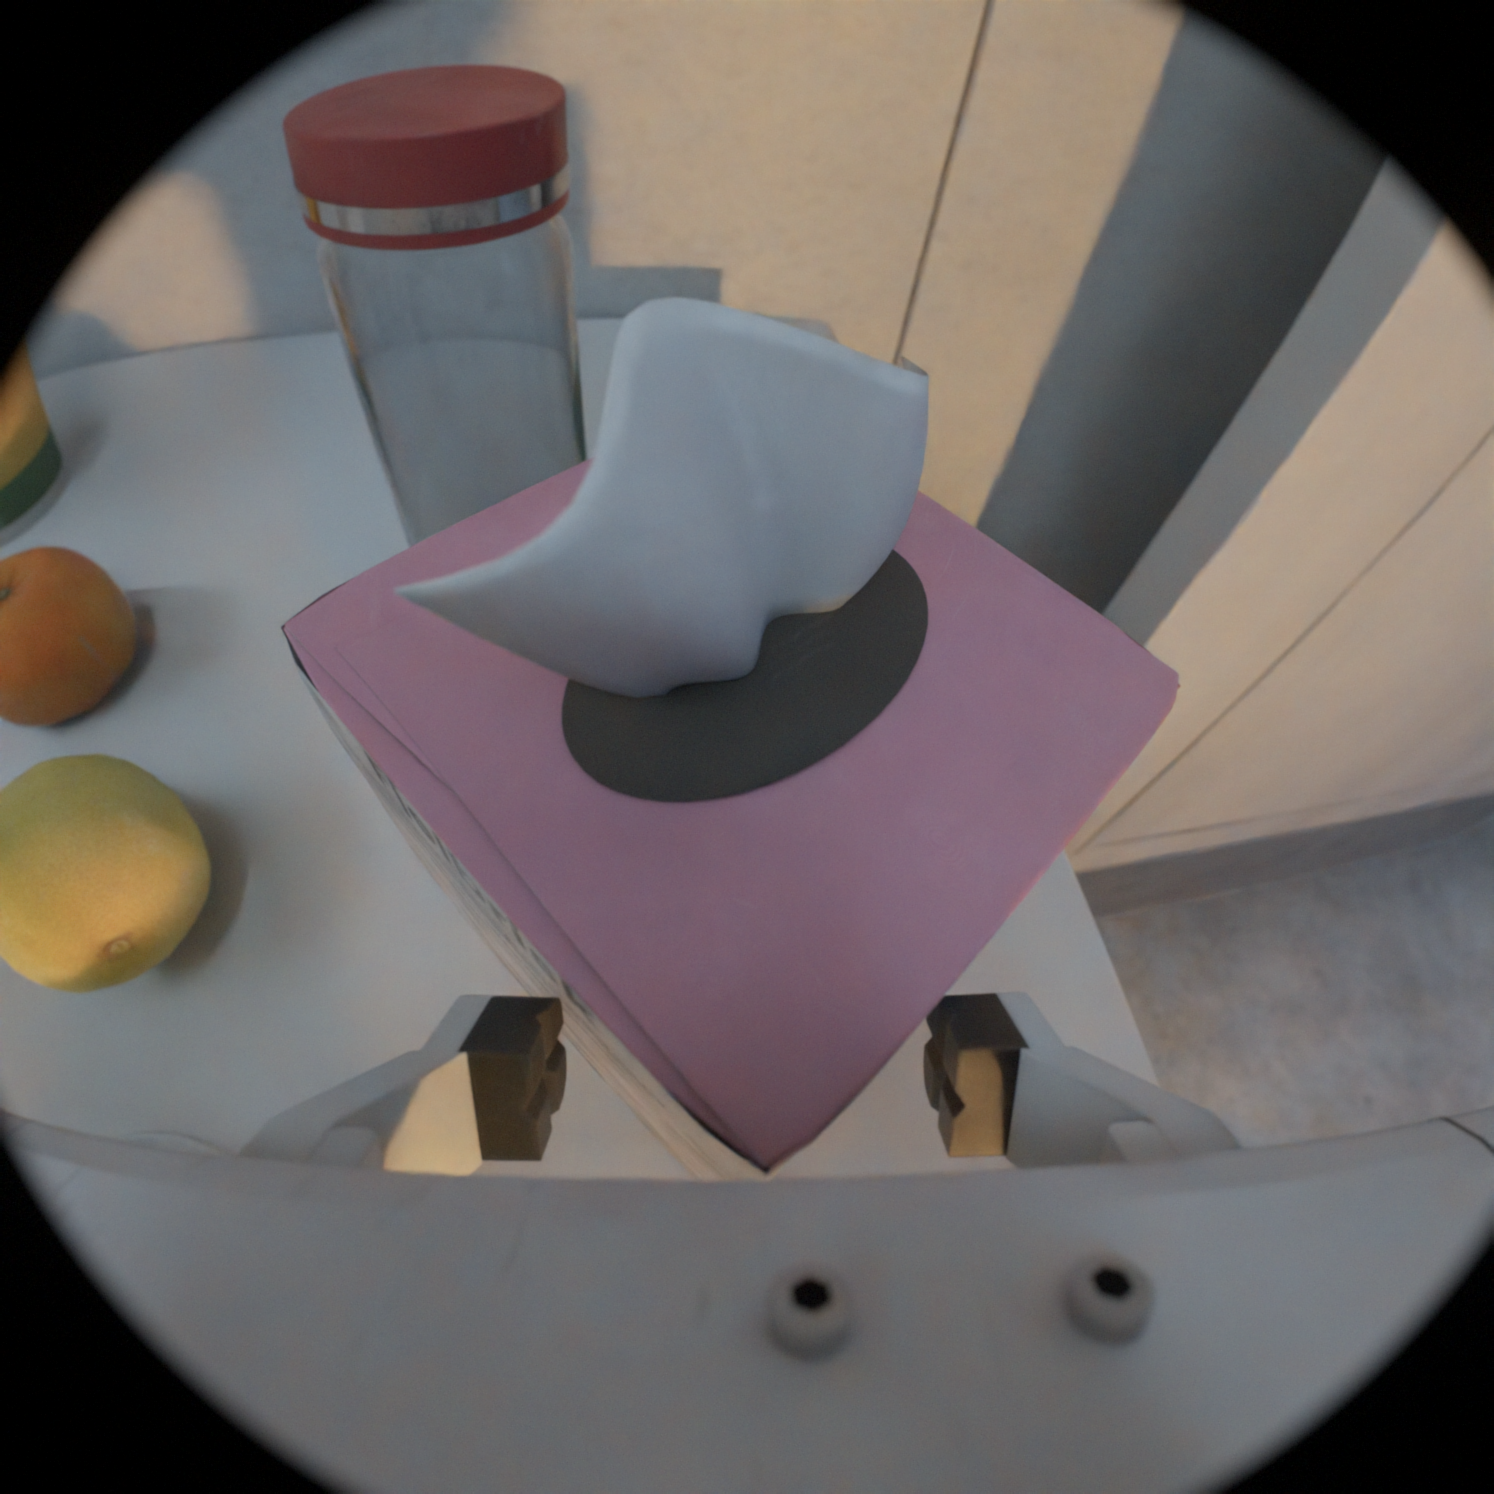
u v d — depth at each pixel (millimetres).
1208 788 683
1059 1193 60
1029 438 539
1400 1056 993
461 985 206
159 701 240
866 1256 54
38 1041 178
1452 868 1189
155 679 245
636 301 400
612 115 318
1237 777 675
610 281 388
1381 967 1069
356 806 230
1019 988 225
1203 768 637
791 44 304
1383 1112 946
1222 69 326
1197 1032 984
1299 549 389
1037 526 622
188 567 273
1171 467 589
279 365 349
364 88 158
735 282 402
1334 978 1051
